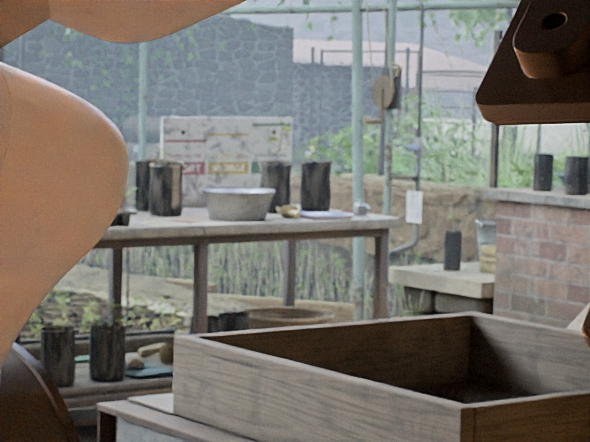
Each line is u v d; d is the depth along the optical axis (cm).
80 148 77.0
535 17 37.6
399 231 1141.5
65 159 76.3
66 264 80.1
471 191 1089.7
